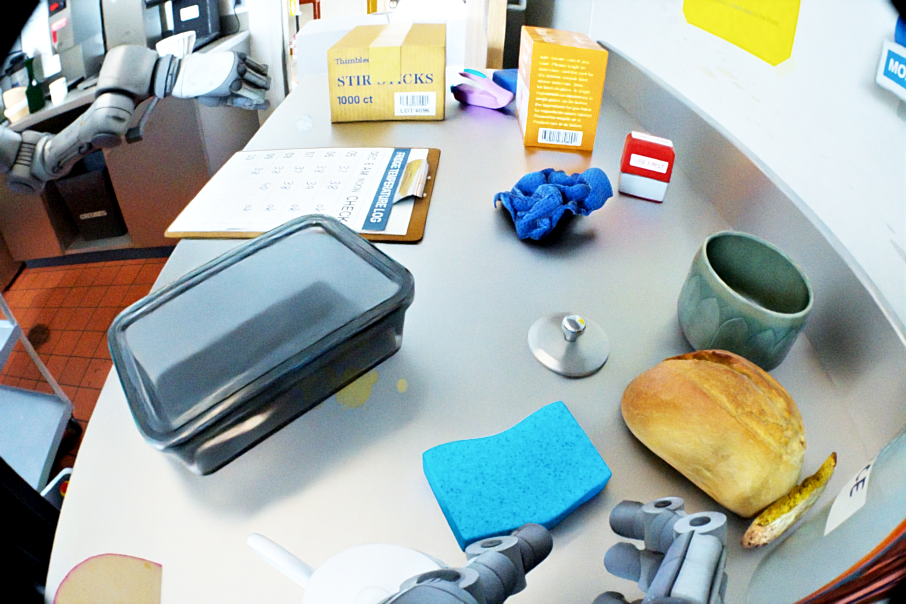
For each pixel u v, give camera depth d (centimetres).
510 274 44.6
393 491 28.2
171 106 136.5
